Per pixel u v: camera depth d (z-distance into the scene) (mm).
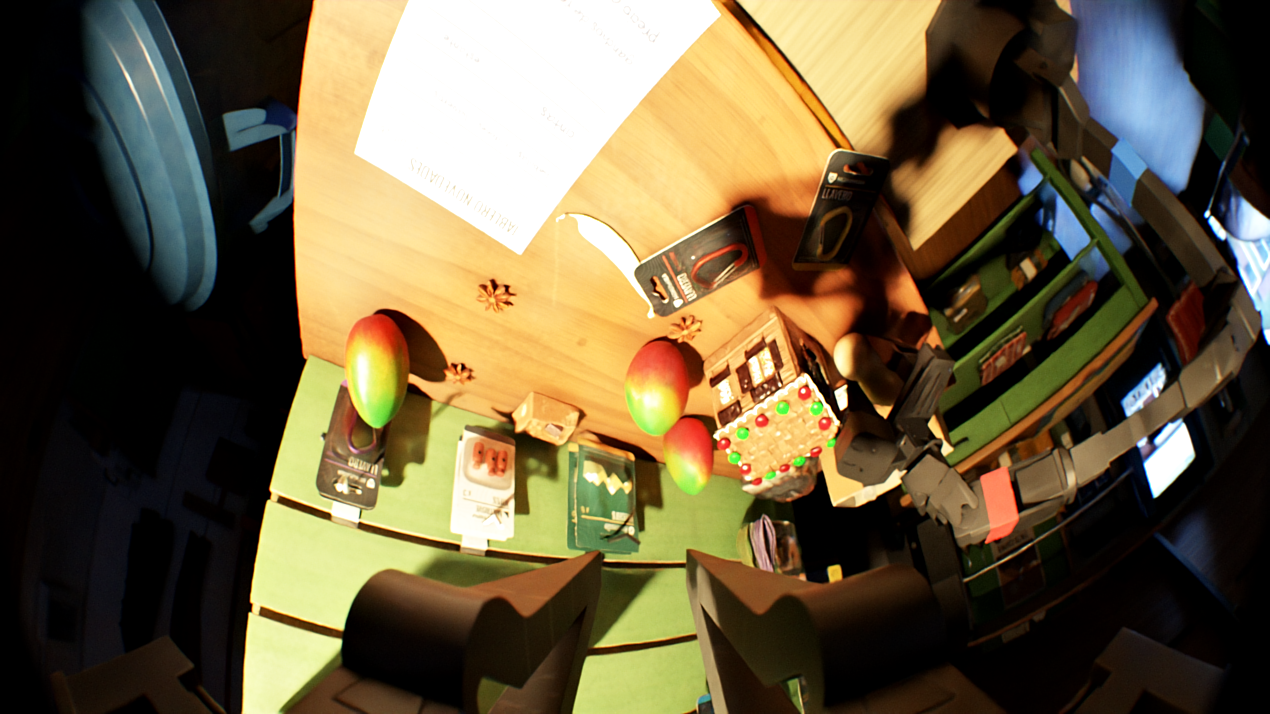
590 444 497
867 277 348
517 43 181
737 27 184
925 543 3277
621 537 432
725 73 205
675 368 351
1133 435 112
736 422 361
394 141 207
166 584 635
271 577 224
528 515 442
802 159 251
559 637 66
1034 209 1040
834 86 359
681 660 465
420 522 355
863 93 362
